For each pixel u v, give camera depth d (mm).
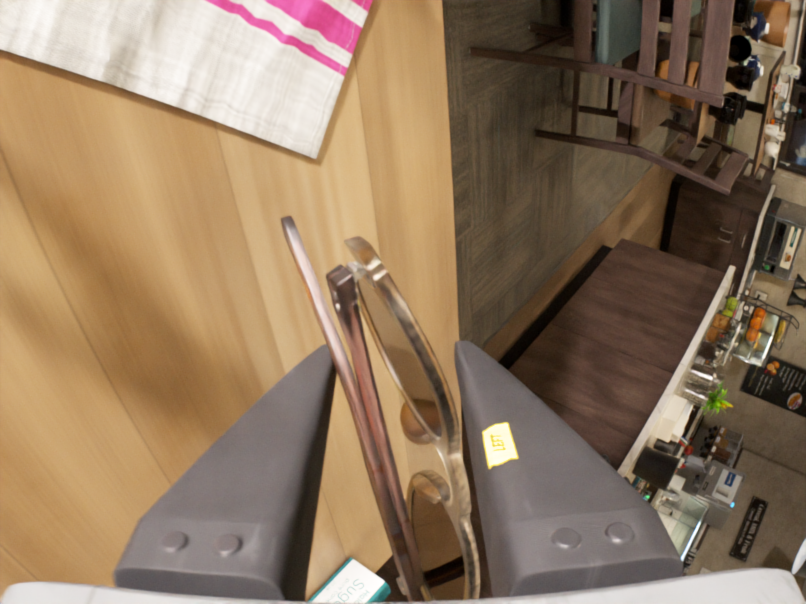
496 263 2601
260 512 94
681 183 4711
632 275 3362
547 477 102
